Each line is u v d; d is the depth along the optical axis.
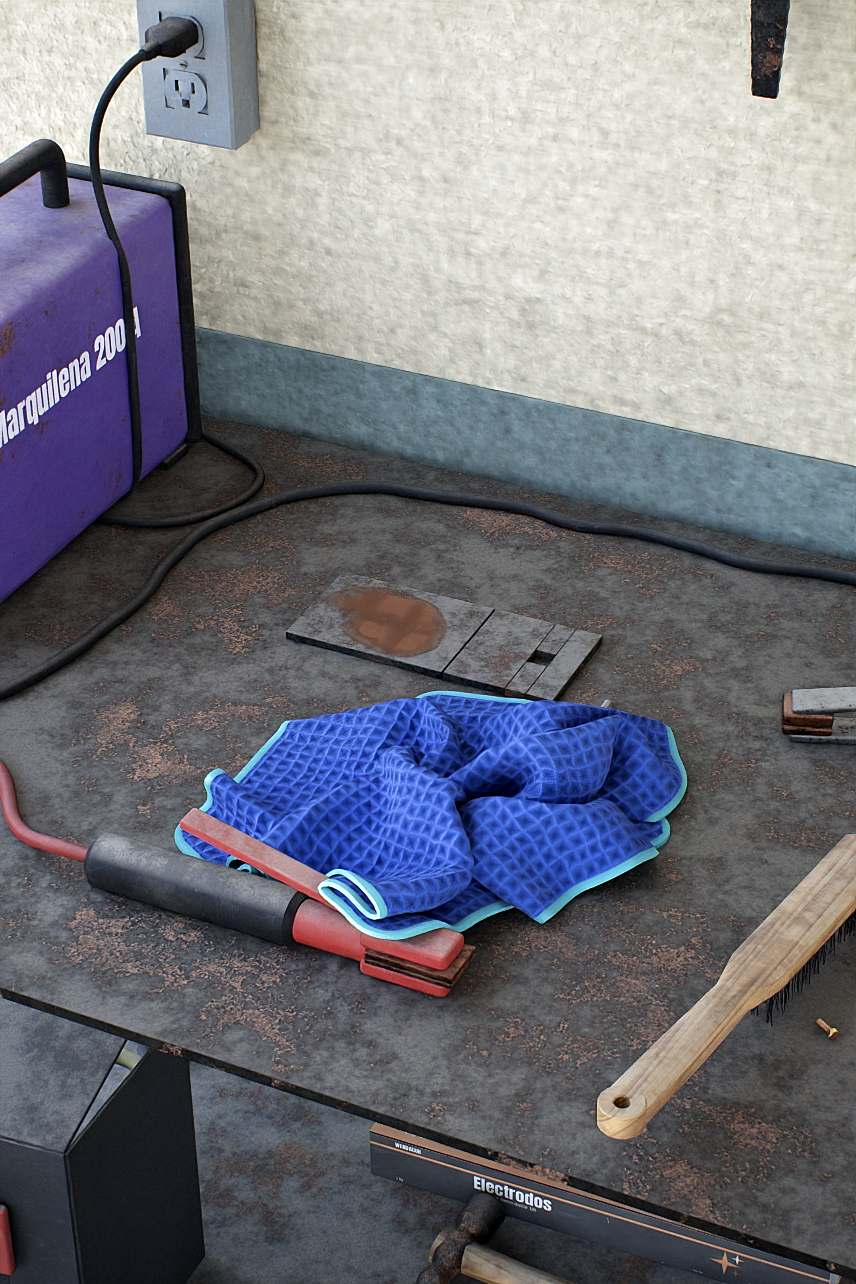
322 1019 1.373
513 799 1.447
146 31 1.719
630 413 1.787
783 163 1.642
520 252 1.761
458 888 1.411
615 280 1.739
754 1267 1.895
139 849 1.445
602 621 1.687
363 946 1.391
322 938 1.401
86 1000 1.389
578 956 1.413
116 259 1.719
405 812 1.454
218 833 1.411
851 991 1.386
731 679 1.630
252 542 1.775
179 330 1.820
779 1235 1.242
